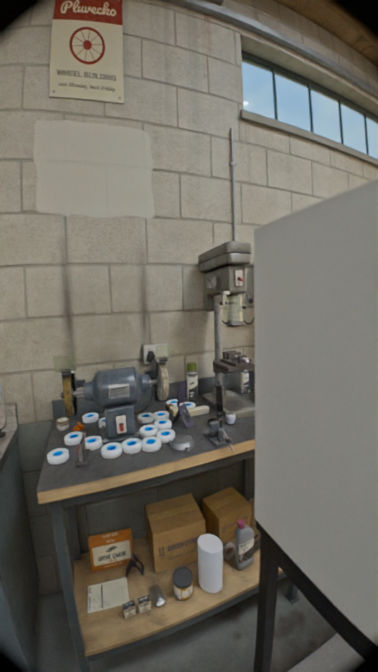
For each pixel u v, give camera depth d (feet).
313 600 1.857
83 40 4.413
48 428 4.767
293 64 6.424
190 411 4.681
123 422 3.905
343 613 1.534
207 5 5.082
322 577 1.717
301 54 6.247
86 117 4.601
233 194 5.715
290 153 6.308
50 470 3.226
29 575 4.177
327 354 1.643
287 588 4.950
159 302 5.368
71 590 3.147
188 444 3.650
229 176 5.746
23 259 4.421
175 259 5.432
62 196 4.564
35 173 4.375
